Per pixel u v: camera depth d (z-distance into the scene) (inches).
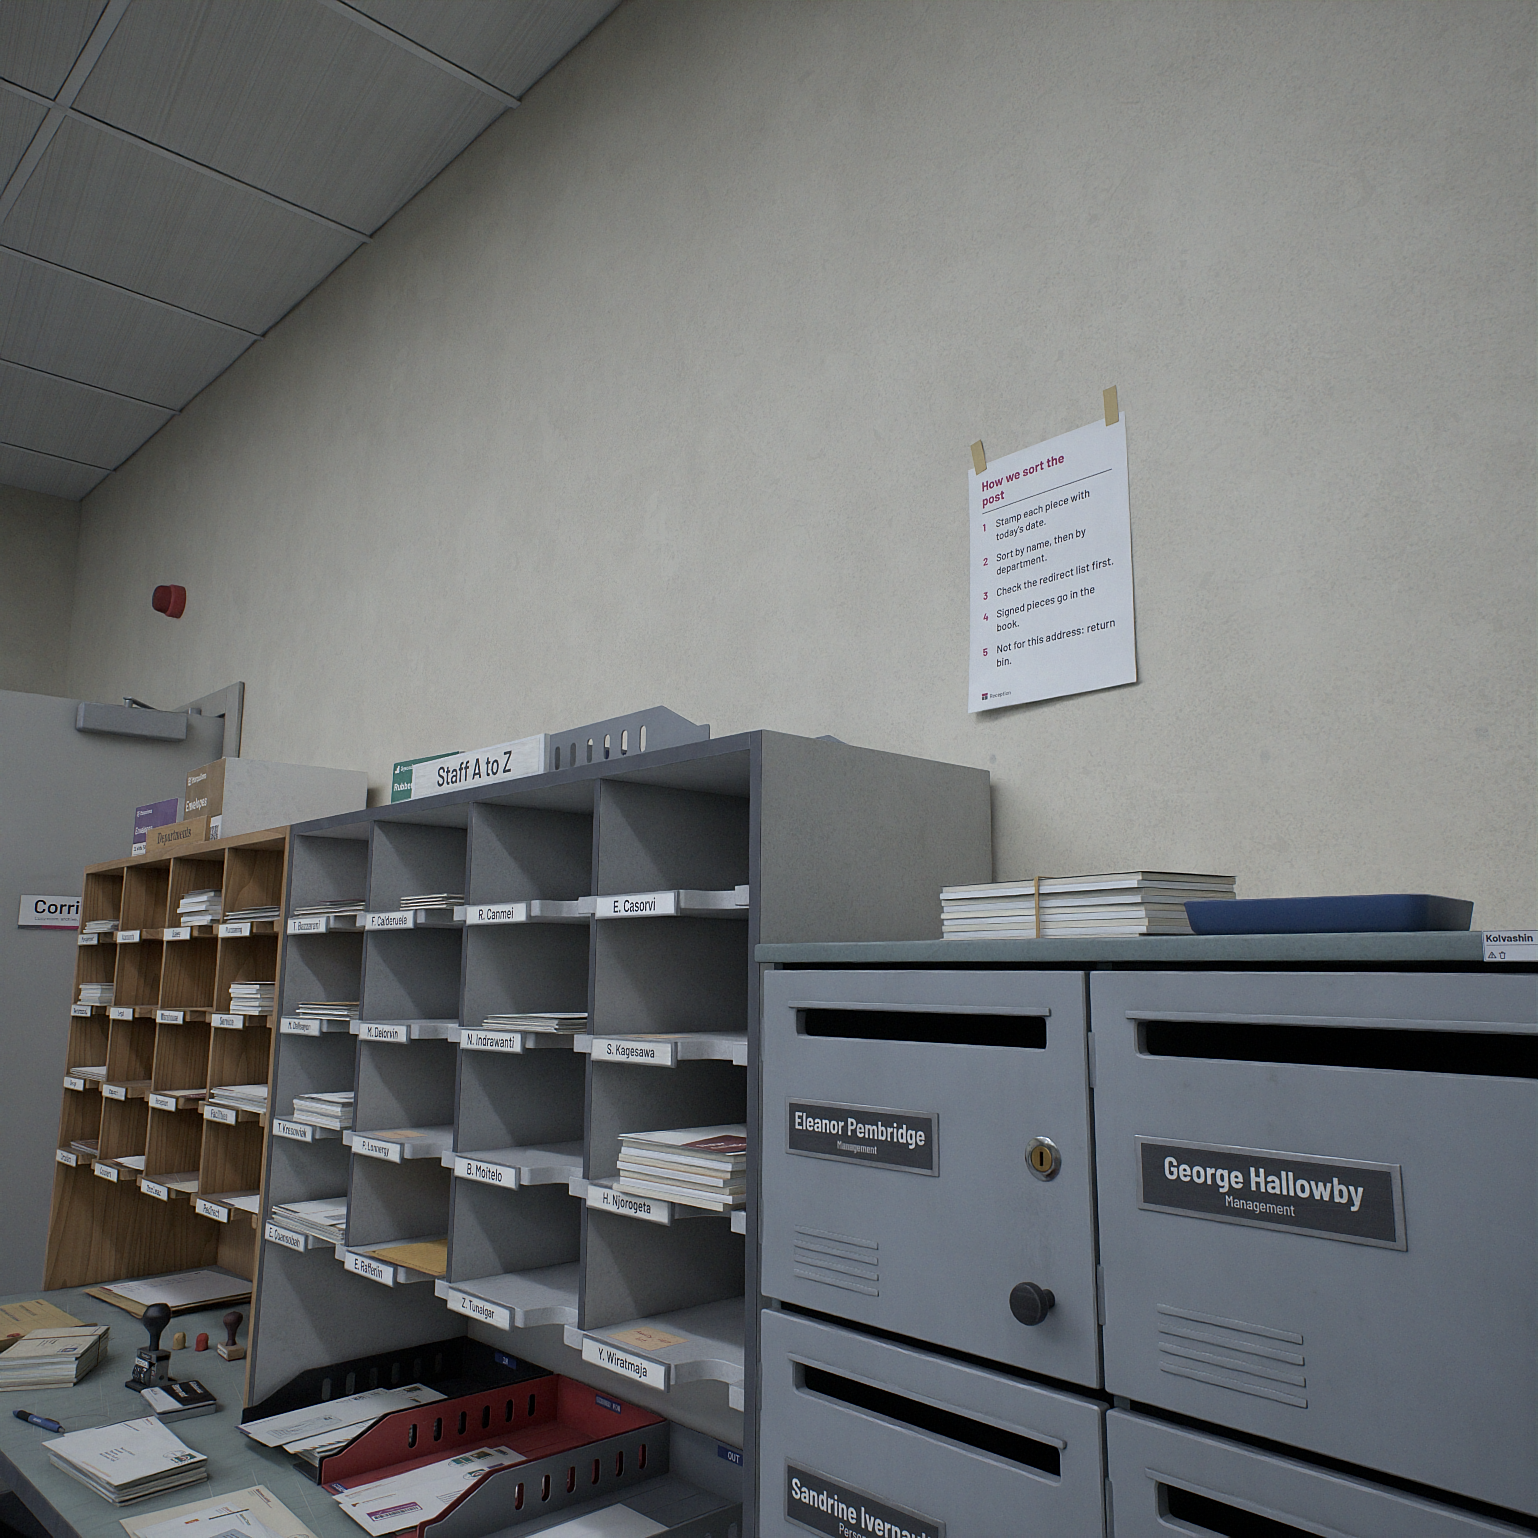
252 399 132.18
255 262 117.67
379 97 95.64
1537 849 40.26
